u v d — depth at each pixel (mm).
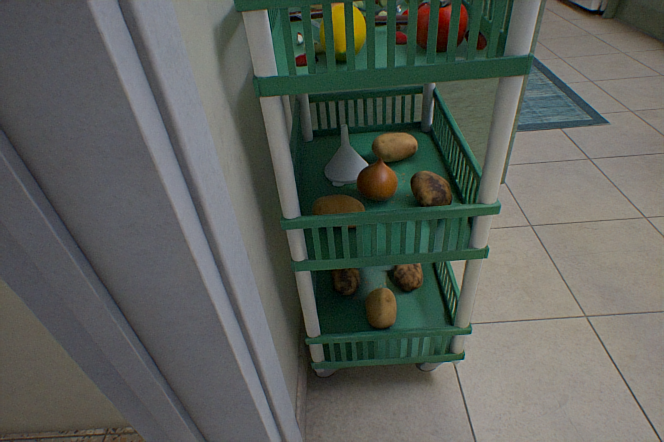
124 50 229
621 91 1838
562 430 774
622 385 830
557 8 2918
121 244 302
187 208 304
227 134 440
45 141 247
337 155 795
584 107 1740
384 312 848
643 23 2393
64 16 204
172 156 284
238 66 512
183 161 293
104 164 258
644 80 1907
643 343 897
